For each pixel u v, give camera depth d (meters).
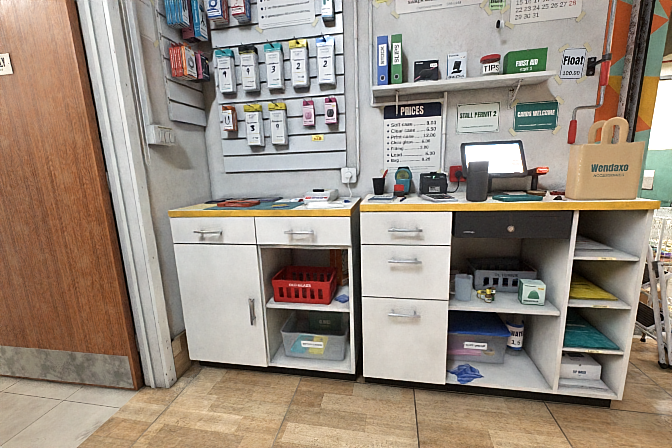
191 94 1.723
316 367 1.526
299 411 1.378
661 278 1.463
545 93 1.498
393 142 1.676
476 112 1.569
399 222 1.285
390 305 1.366
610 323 1.315
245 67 1.675
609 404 1.335
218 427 1.310
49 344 1.580
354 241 1.459
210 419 1.353
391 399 1.428
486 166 1.202
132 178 1.350
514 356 1.552
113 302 1.452
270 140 1.789
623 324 1.241
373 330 1.406
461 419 1.304
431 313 1.337
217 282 1.517
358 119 1.676
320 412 1.368
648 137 1.453
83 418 1.386
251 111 1.729
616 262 1.280
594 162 1.151
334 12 1.592
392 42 1.438
